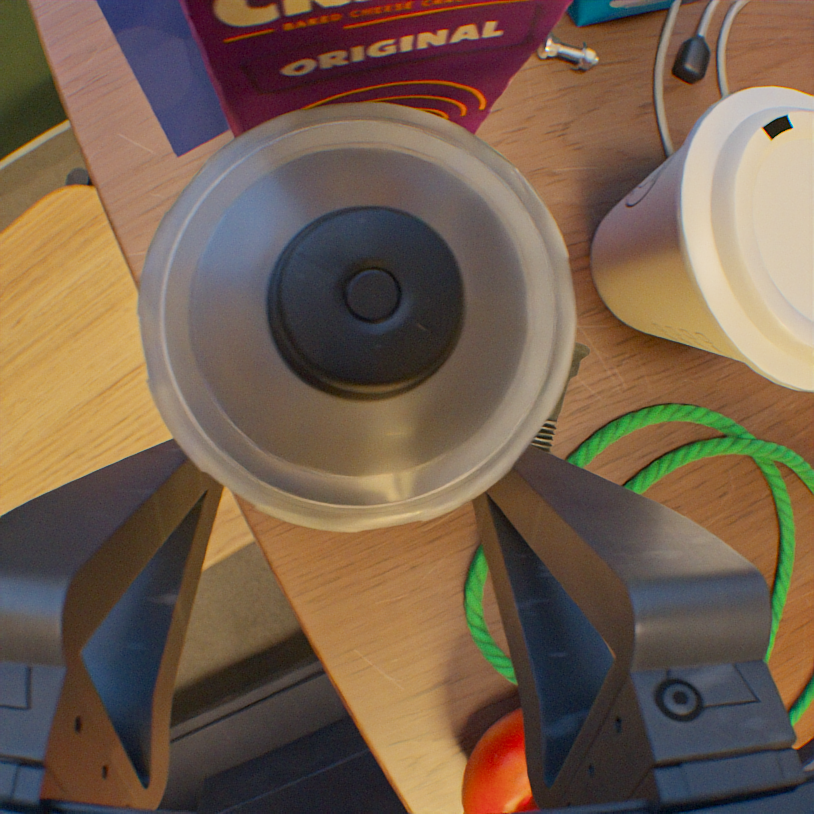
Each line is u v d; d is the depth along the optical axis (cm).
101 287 50.3
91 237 49.2
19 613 6.8
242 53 8.8
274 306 8.2
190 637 104.2
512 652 12.1
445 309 7.7
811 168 16.0
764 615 7.8
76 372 51.5
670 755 6.9
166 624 11.0
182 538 12.1
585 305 27.8
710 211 16.4
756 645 7.8
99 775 7.8
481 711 31.0
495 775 26.5
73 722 7.1
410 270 7.5
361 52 9.9
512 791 26.2
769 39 26.0
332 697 86.0
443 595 29.5
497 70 11.9
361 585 28.9
